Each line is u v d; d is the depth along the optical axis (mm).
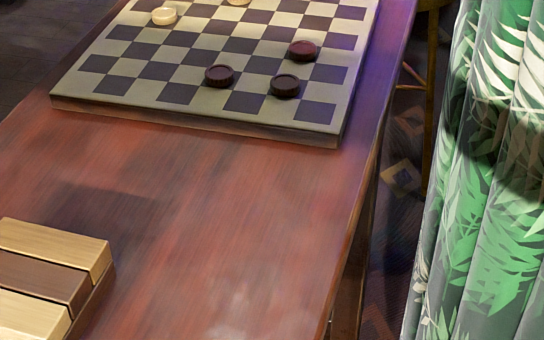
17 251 412
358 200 485
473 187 522
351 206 479
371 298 1335
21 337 368
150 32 635
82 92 563
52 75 614
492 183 491
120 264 443
